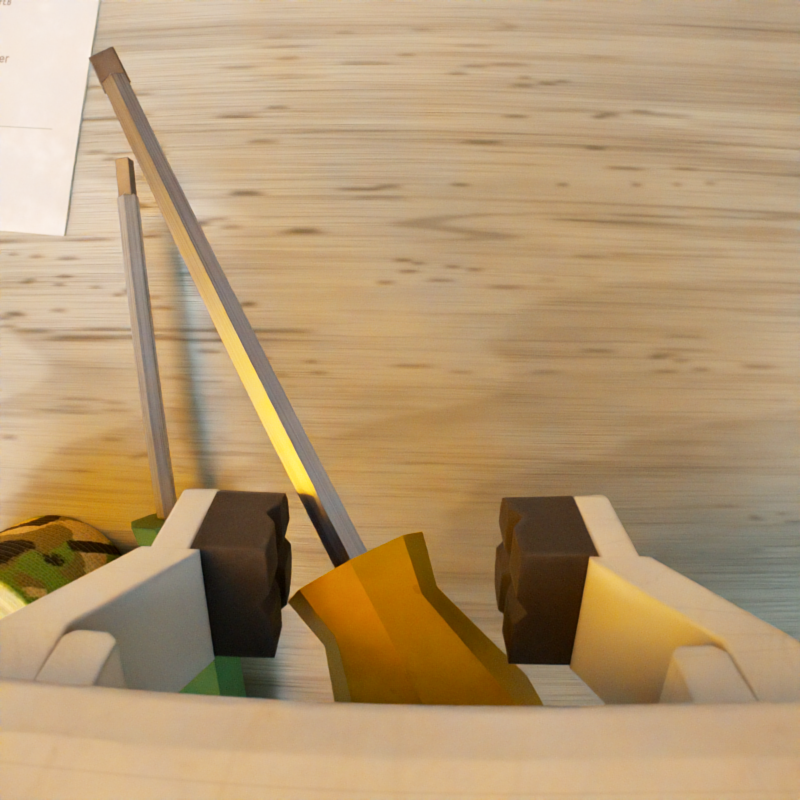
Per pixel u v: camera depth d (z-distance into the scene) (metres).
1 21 0.191
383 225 0.188
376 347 0.189
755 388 0.183
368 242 0.188
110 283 0.193
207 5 0.188
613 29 0.181
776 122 0.179
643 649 0.071
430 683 0.080
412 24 0.185
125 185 0.177
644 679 0.072
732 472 0.184
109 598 0.070
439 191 0.186
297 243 0.189
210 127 0.190
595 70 0.182
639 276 0.184
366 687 0.082
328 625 0.087
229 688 0.176
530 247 0.185
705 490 0.185
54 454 0.196
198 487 0.194
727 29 0.179
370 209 0.188
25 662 0.060
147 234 0.192
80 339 0.194
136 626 0.074
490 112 0.184
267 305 0.191
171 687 0.080
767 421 0.183
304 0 0.186
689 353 0.184
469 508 0.189
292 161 0.188
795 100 0.179
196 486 0.194
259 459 0.193
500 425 0.188
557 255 0.185
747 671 0.058
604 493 0.187
